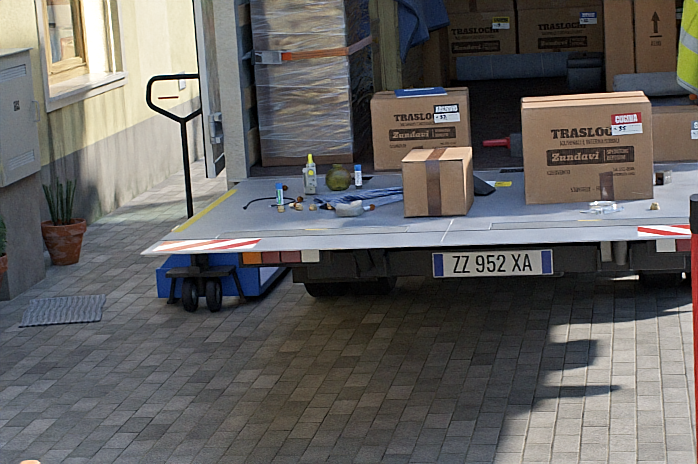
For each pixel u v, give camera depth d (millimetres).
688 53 6992
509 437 6285
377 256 7386
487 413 6601
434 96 7143
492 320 8085
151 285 9375
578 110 6061
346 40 7370
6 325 8628
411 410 6704
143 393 7197
